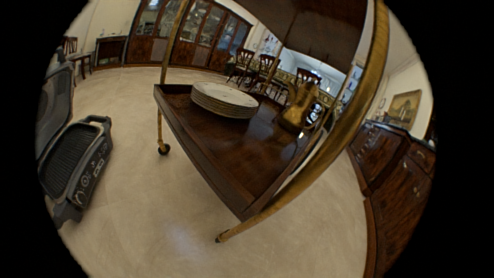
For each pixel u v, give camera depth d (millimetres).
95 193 195
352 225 428
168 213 308
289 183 104
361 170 1084
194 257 223
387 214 257
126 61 1563
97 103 514
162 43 1932
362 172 1032
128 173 339
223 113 289
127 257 120
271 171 202
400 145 417
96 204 172
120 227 182
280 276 207
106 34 833
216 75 3326
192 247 248
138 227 219
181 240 254
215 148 202
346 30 128
